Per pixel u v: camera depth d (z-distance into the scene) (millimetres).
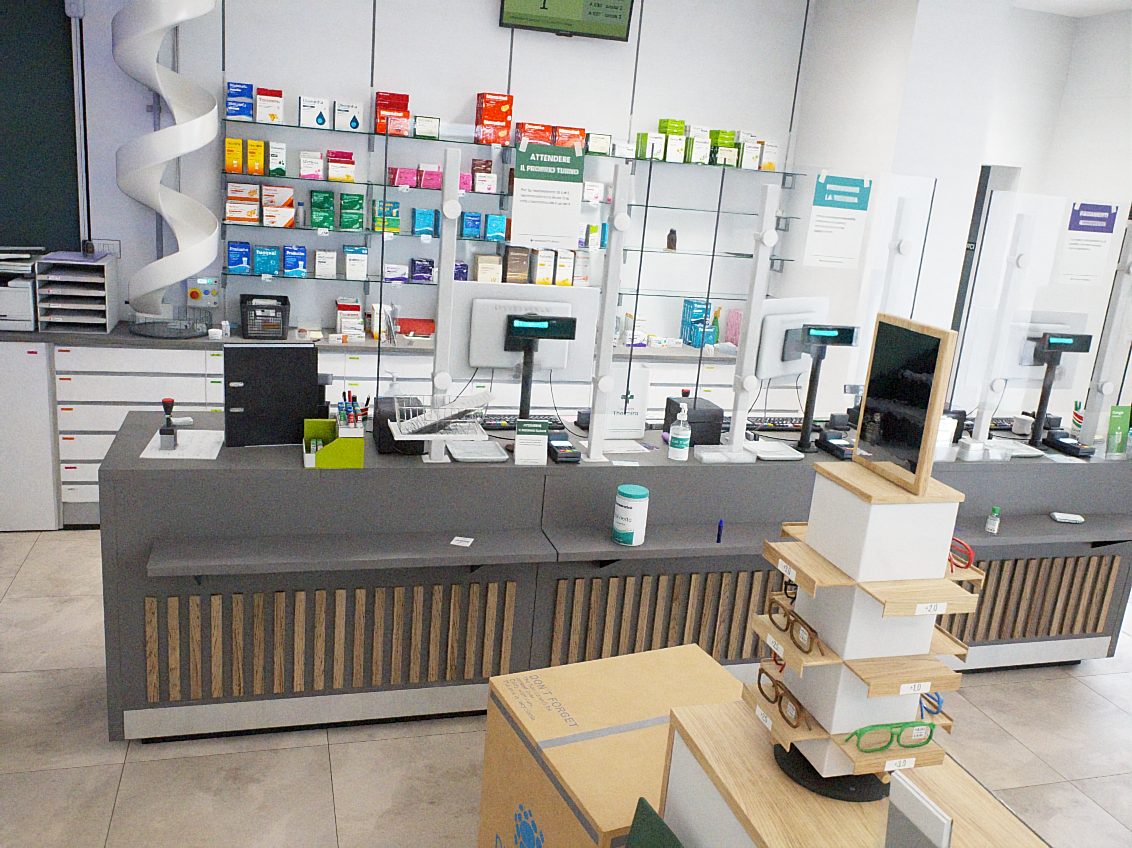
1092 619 3917
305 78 4715
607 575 3225
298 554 2744
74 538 4451
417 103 4895
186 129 4194
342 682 3040
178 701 2916
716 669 2537
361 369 4703
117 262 4697
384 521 2948
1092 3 5421
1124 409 3761
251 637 2927
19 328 4281
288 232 4885
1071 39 5877
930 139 4709
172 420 3137
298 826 2703
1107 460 3759
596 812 1931
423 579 3038
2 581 3976
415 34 4804
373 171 4923
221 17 4541
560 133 4921
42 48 4395
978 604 3735
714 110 5352
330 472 2857
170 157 4190
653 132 5287
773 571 3399
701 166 5419
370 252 5028
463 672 3168
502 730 2330
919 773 1563
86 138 4527
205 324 4857
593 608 3229
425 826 2749
